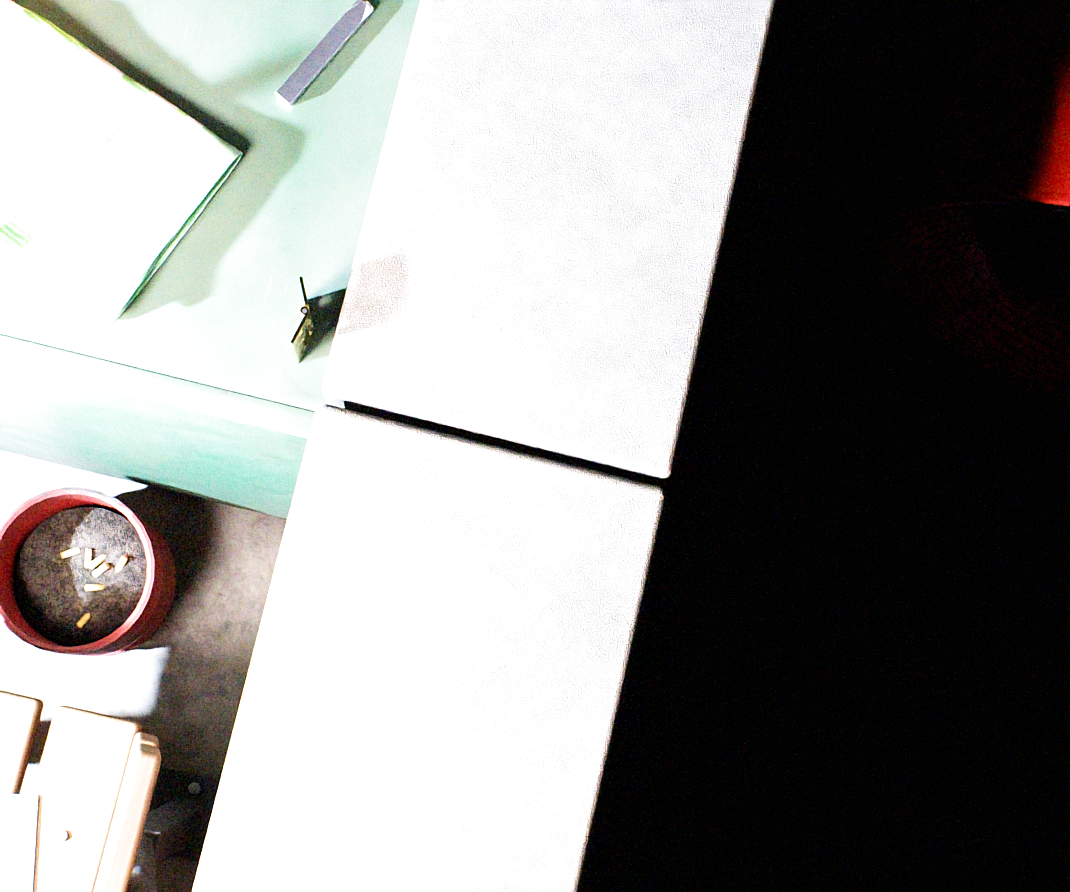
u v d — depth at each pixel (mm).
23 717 1640
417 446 1228
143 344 1282
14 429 1760
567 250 1257
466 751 1203
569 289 1253
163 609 2089
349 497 1219
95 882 1627
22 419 1640
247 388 1284
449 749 1202
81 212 1282
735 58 1288
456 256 1249
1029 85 1640
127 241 1278
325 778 1192
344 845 1187
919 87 1748
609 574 1228
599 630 1222
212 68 1314
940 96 1778
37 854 1625
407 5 1334
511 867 1195
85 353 1277
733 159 1277
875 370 2179
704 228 1268
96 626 1985
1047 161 1589
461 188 1256
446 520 1223
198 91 1311
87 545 1993
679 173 1272
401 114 1260
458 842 1194
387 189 1251
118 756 1643
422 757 1200
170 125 1294
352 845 1188
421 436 1230
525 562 1224
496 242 1253
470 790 1200
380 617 1210
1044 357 2129
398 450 1227
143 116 1295
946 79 1784
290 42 1322
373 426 1228
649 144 1273
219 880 1177
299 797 1189
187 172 1287
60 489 1914
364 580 1213
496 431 1236
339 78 1322
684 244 1265
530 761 1206
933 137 1746
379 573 1214
